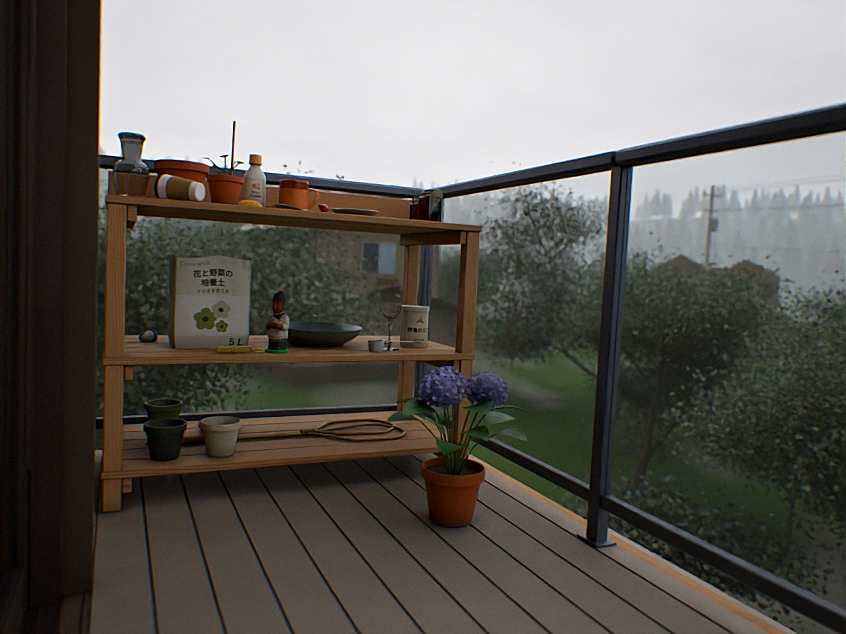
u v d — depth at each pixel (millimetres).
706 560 1178
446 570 1284
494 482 1835
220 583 1188
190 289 1648
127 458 1580
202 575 1215
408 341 1804
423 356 1782
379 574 1253
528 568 1311
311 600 1144
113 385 1468
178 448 1592
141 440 1739
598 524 1442
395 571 1269
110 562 1248
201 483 1710
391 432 1953
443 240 1900
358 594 1173
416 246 2187
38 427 1064
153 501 1568
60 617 1049
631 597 1211
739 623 1138
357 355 1703
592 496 1453
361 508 1589
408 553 1359
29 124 982
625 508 1368
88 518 1126
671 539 1253
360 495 1679
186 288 1645
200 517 1486
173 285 1644
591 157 1462
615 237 1399
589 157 1470
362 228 1944
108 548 1307
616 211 1398
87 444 1115
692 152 1214
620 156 1377
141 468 1511
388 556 1333
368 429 1975
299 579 1218
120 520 1447
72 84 1062
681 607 1183
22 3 967
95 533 1381
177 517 1479
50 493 1080
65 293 1083
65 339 1088
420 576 1253
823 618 983
